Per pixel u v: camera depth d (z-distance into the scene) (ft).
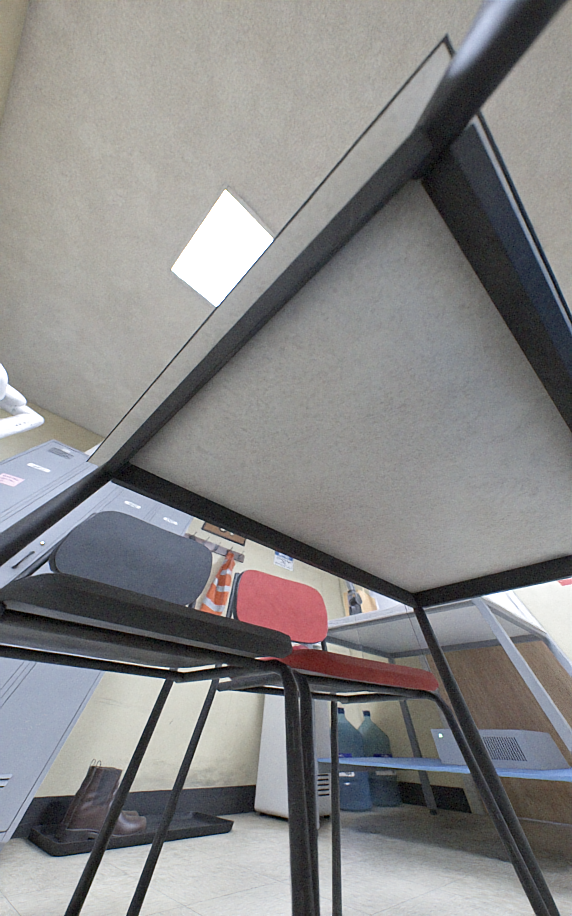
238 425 1.456
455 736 1.839
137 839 2.962
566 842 3.515
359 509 1.957
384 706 6.884
